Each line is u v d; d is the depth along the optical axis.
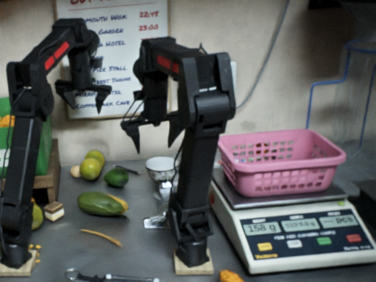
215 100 0.754
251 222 0.972
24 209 0.978
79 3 1.285
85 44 1.138
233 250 1.017
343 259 0.906
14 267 0.995
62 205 1.194
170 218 0.949
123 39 1.331
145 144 1.492
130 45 1.339
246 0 1.307
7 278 0.996
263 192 1.002
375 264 0.934
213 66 0.775
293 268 0.910
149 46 0.930
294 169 0.972
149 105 1.026
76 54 1.154
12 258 0.987
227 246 1.033
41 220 1.148
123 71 1.372
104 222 1.171
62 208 1.197
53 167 1.263
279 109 1.452
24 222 0.967
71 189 1.355
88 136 1.475
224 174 1.115
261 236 0.947
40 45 1.038
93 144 1.488
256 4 1.312
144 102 1.037
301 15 1.329
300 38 1.357
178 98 0.787
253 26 1.339
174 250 1.008
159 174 1.299
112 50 1.344
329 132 1.491
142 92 1.092
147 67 0.966
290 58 1.382
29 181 0.991
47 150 1.269
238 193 1.025
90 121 1.453
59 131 1.465
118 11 1.297
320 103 1.447
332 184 1.036
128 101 1.413
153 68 0.948
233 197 1.021
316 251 0.915
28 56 1.002
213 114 0.756
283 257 0.910
